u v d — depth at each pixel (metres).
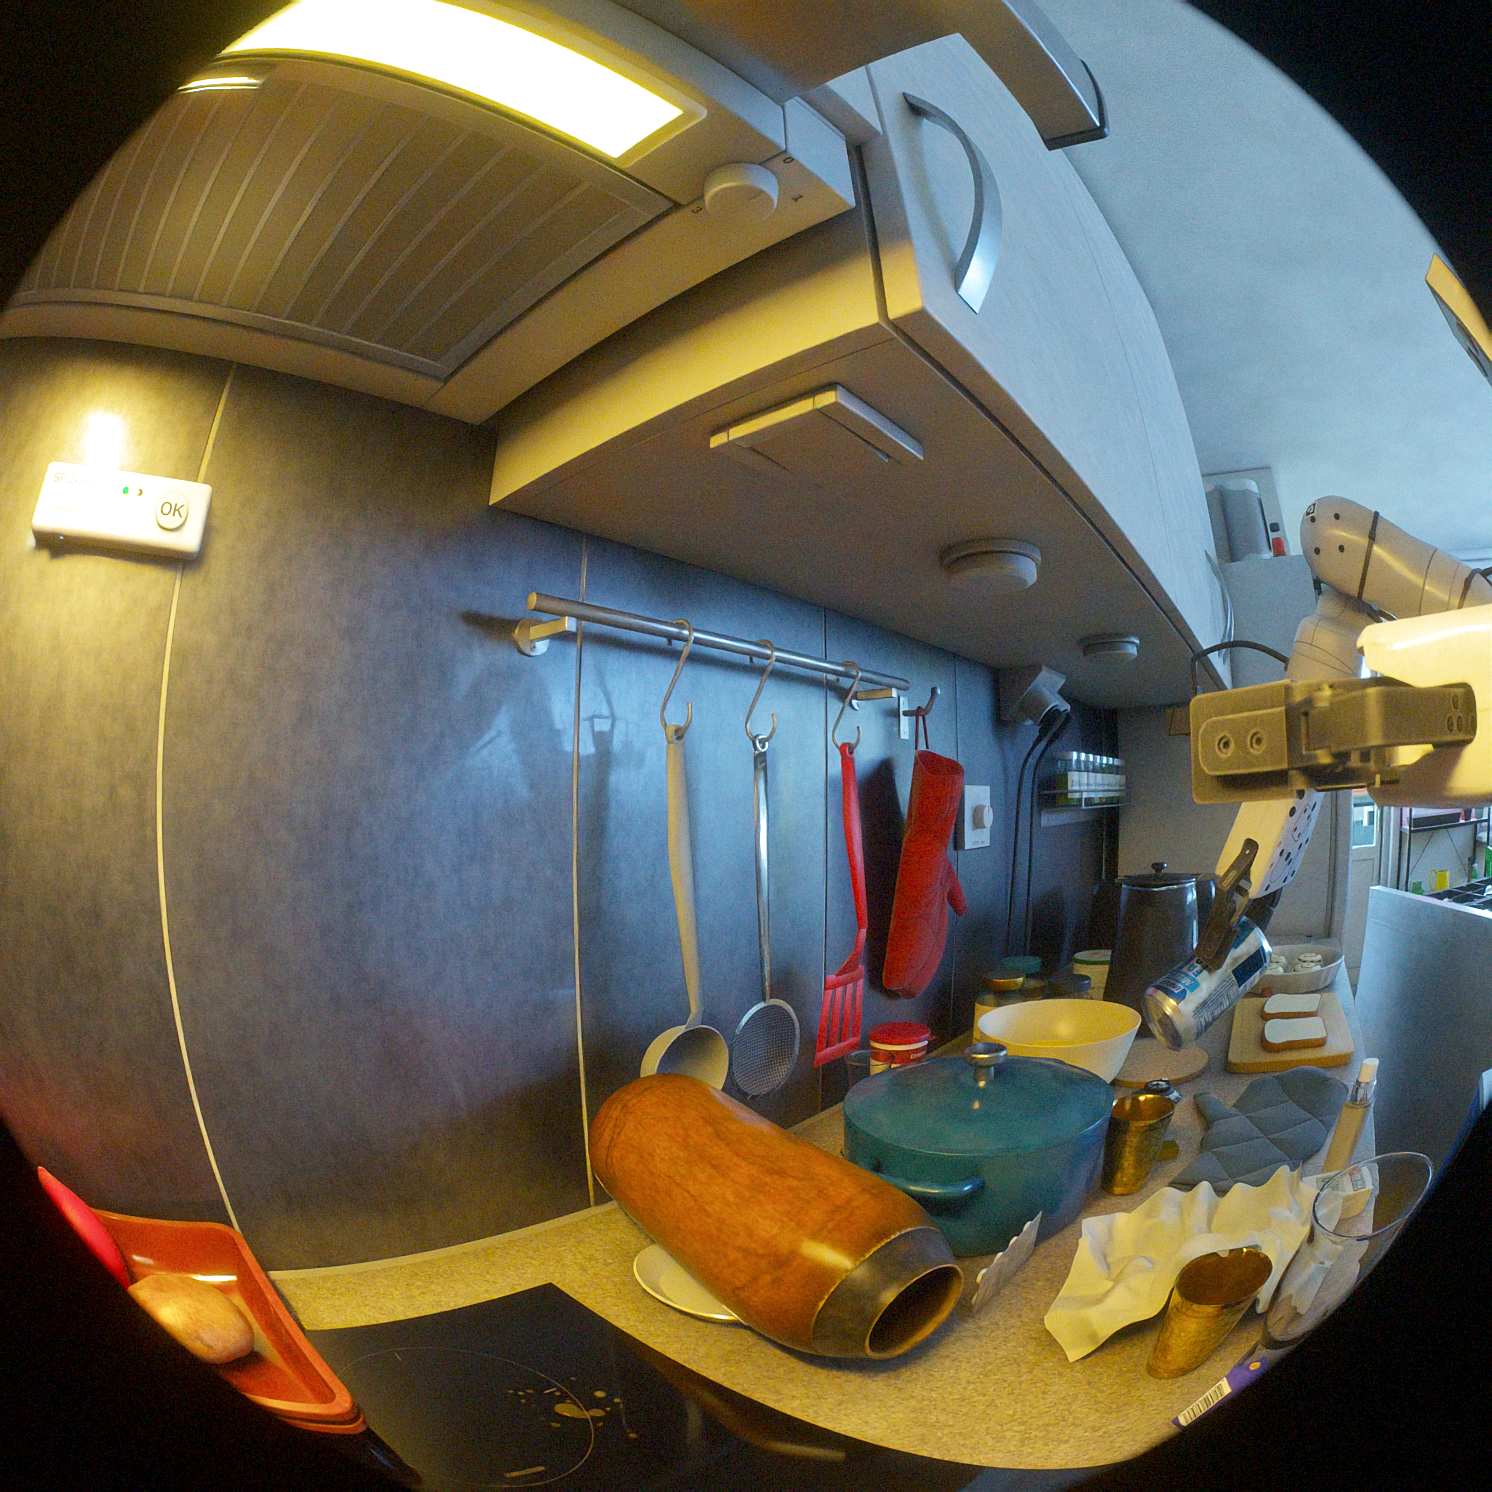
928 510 0.508
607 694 0.567
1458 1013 0.673
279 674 0.378
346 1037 0.382
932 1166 0.422
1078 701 1.459
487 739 0.487
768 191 0.253
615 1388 0.259
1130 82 0.740
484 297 0.343
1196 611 0.883
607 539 0.576
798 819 0.726
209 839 0.334
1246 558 1.427
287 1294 0.268
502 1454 0.172
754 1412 0.242
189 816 0.326
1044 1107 0.451
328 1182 0.345
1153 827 1.503
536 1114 0.477
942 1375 0.266
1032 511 0.495
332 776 0.401
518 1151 0.460
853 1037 0.705
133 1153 0.239
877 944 0.818
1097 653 0.870
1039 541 0.555
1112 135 0.921
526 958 0.492
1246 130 0.716
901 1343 0.271
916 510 0.509
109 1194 0.204
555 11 0.149
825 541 0.581
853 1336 0.254
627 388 0.400
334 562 0.408
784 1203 0.322
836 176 0.268
